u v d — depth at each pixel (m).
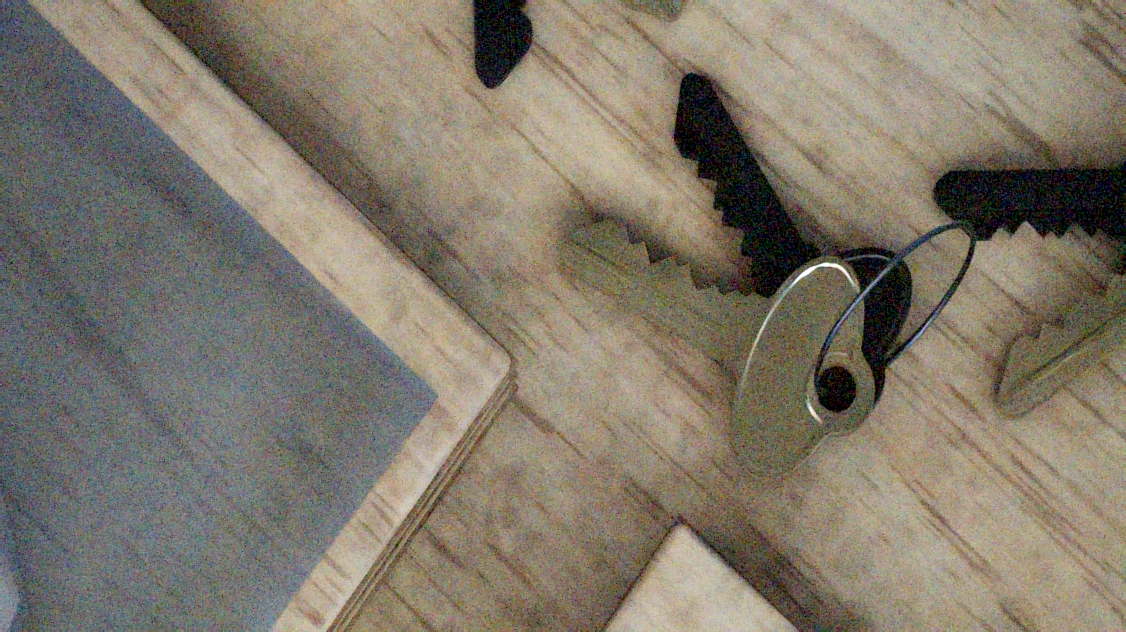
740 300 0.436
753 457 0.431
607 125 0.448
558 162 0.446
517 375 0.427
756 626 0.412
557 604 0.430
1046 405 0.440
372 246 0.423
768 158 0.447
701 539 0.415
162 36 0.430
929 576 0.433
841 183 0.447
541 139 0.447
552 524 0.433
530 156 0.446
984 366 0.441
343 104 0.447
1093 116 0.451
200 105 0.428
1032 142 0.449
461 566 0.431
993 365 0.441
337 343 0.419
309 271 0.422
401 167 0.445
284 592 0.411
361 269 0.422
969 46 0.453
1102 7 0.455
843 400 0.435
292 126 0.446
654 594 0.413
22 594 0.403
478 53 0.447
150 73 0.429
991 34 0.453
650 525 0.433
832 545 0.434
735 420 0.433
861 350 0.433
